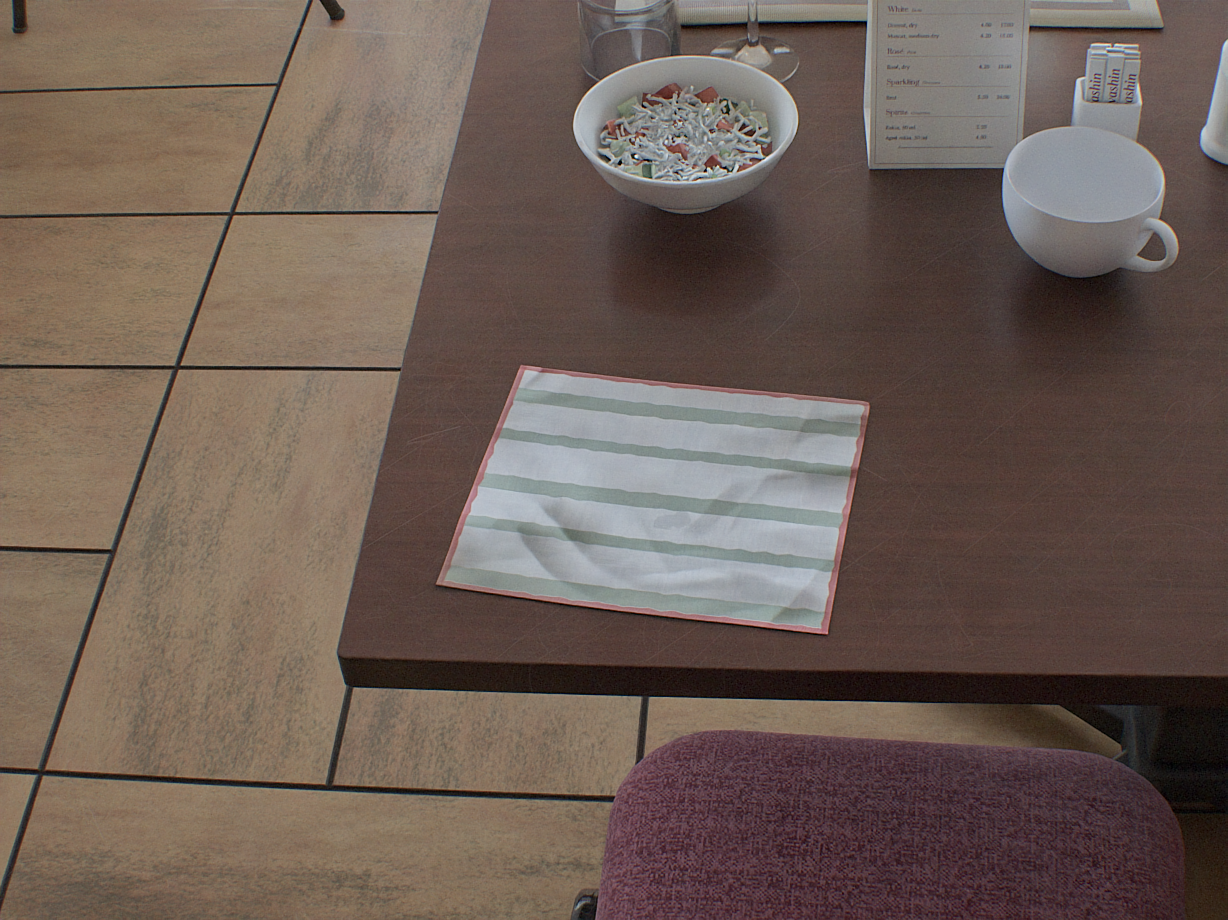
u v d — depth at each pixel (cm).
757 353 120.3
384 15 290.1
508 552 109.5
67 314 244.3
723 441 114.8
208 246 252.4
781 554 108.3
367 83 277.1
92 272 250.1
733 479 112.6
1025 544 107.9
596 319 123.4
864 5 147.2
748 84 132.7
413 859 183.6
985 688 102.5
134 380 234.5
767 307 123.3
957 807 128.2
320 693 198.6
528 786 189.0
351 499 218.1
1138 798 128.6
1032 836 126.1
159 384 233.7
